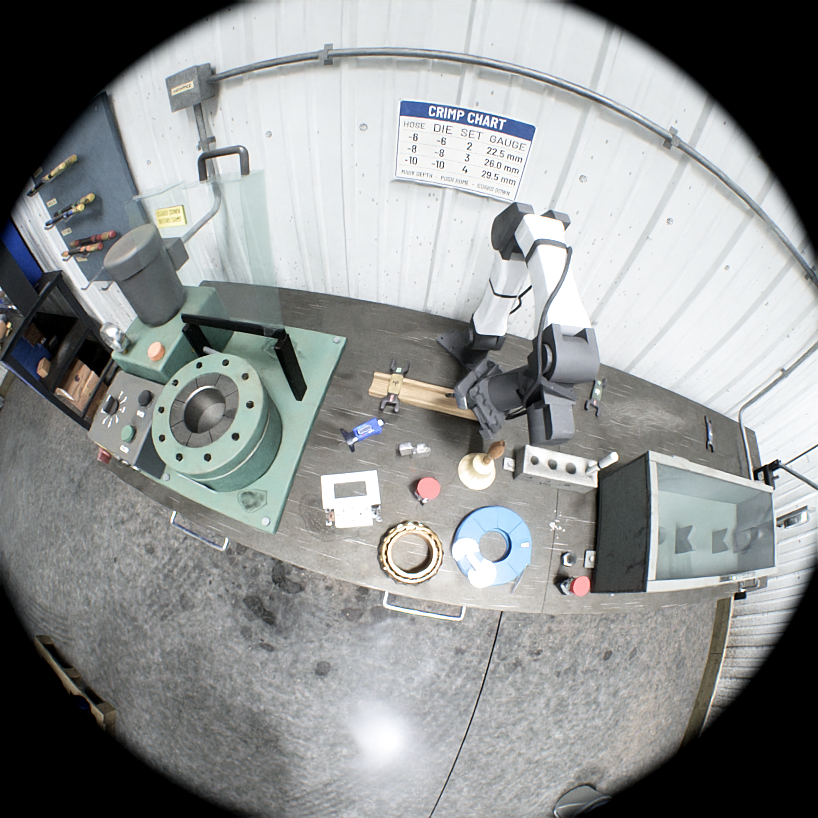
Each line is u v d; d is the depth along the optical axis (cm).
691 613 115.2
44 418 143.9
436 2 19.4
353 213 66.8
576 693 100.9
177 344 56.2
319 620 119.2
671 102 21.2
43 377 106.8
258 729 85.5
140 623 100.8
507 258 48.1
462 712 99.7
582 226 55.1
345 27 24.8
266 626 114.6
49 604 83.2
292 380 61.7
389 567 53.9
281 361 56.1
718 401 82.0
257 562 128.6
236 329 52.8
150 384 56.7
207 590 118.2
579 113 33.4
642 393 81.2
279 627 115.3
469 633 120.1
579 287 69.5
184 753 64.2
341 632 117.5
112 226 67.9
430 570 54.1
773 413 69.7
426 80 35.7
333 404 72.6
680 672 95.3
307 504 61.8
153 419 49.2
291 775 72.3
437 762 83.9
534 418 41.3
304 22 23.5
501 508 61.9
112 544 117.7
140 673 85.2
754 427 81.6
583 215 52.8
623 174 40.5
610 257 59.0
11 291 58.4
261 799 57.9
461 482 66.2
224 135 47.9
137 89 27.9
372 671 109.4
